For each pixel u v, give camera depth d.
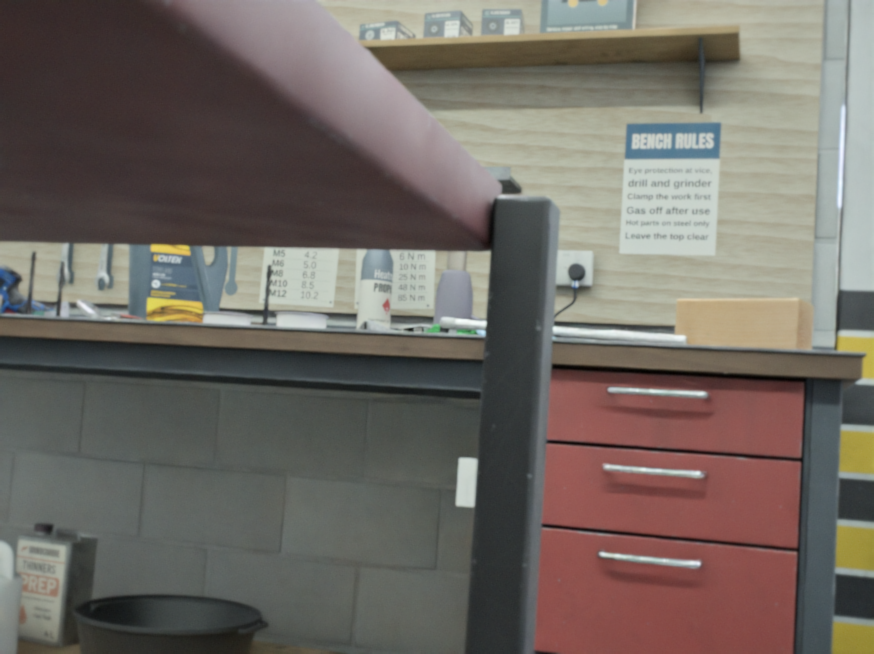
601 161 2.487
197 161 0.332
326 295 2.656
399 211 0.390
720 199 2.402
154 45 0.226
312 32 0.271
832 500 1.631
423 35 2.503
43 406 2.896
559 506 1.736
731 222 2.390
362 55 0.304
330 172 0.334
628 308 2.439
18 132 0.310
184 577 2.730
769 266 2.358
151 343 1.967
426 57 2.542
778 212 2.363
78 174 0.364
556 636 1.718
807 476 1.646
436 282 2.577
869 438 2.280
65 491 2.853
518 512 0.434
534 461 0.436
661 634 1.672
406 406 2.599
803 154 2.359
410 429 2.591
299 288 2.679
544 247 0.442
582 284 2.440
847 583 2.267
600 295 2.460
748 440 1.661
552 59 2.496
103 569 2.799
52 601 2.423
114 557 2.792
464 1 2.621
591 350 1.713
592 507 1.720
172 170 0.347
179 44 0.224
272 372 1.927
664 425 1.699
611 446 2.391
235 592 2.686
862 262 2.316
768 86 2.394
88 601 2.335
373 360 1.873
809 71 2.371
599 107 2.500
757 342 1.759
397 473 2.590
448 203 0.393
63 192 0.398
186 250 2.233
